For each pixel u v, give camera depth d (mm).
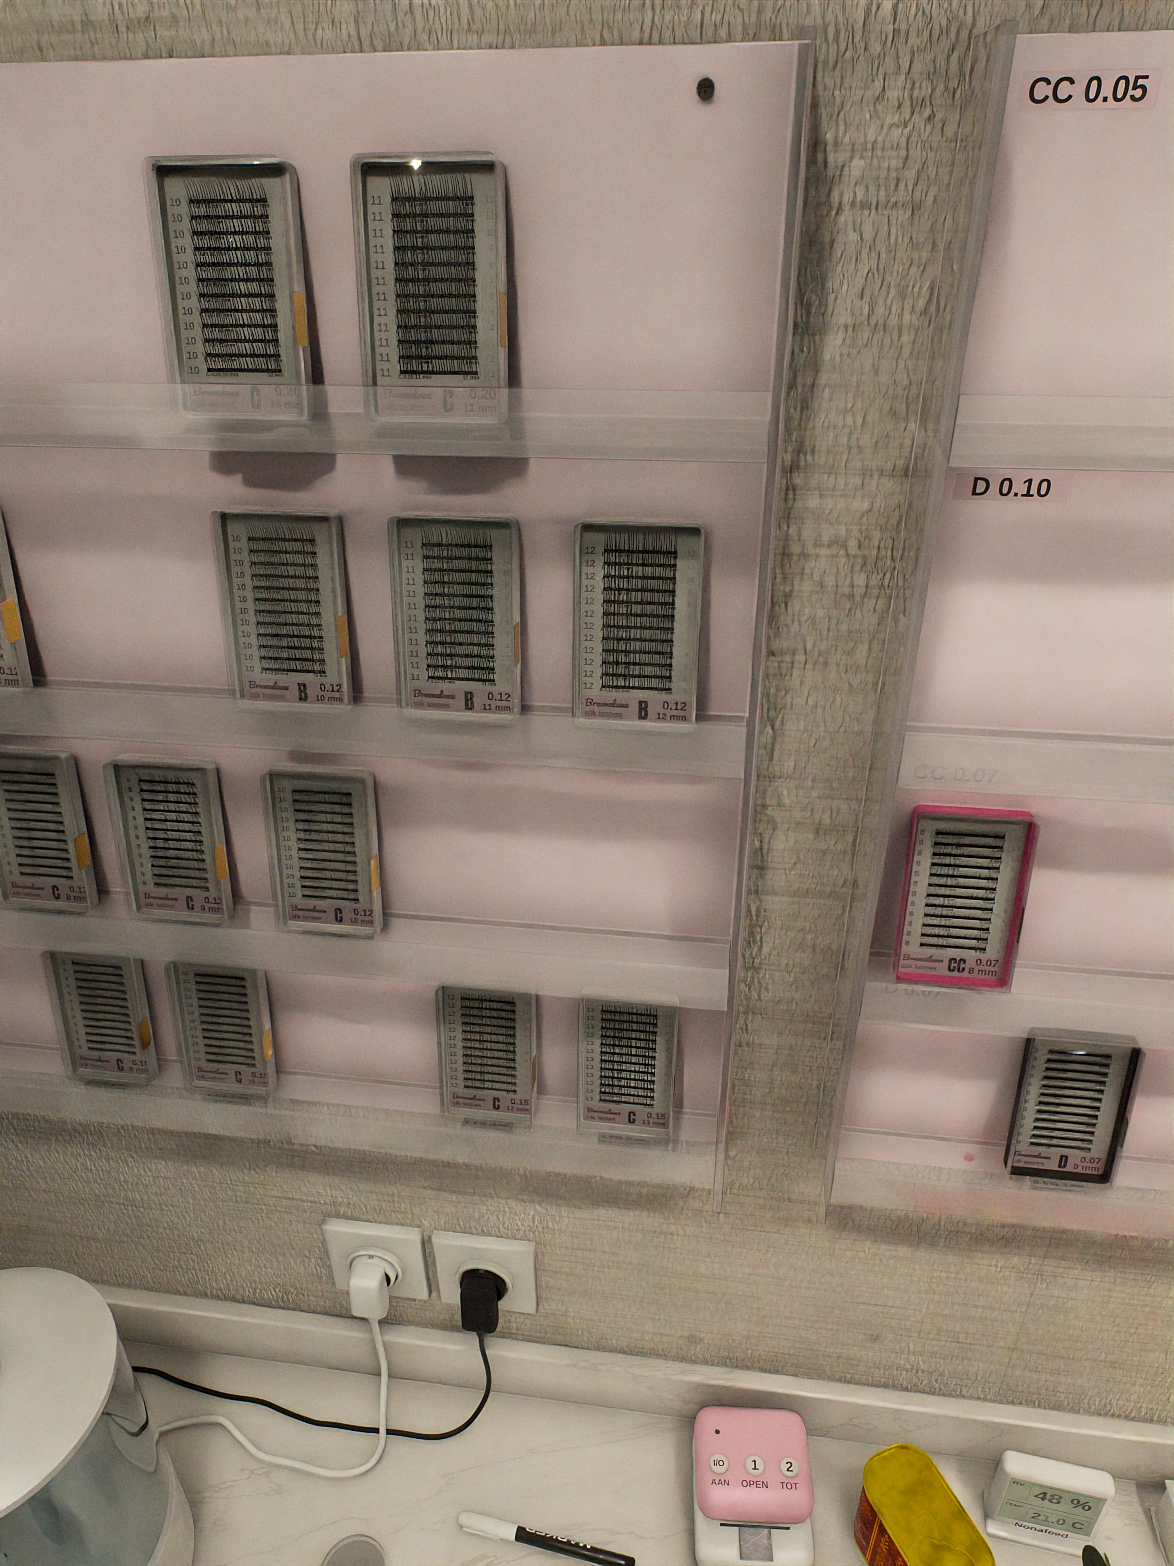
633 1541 819
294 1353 932
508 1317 885
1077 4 396
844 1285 801
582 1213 801
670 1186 771
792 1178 748
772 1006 669
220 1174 841
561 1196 795
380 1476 862
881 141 427
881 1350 836
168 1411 909
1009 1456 791
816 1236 777
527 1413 904
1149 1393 815
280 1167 825
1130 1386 814
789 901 626
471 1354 893
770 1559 777
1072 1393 829
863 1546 800
